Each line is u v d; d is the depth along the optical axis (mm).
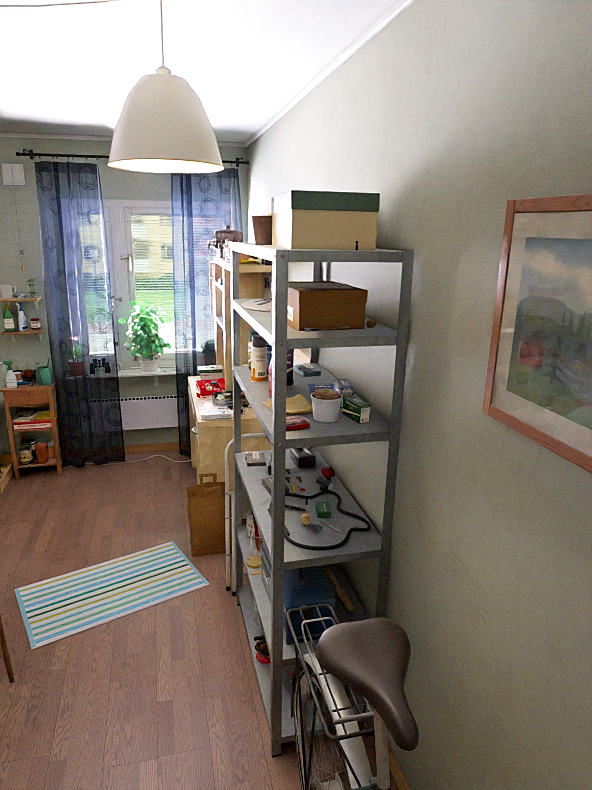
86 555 3114
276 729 1886
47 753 1908
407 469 1651
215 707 2128
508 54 1070
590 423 901
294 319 1624
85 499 3761
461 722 1399
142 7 1573
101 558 3089
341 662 1042
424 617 1586
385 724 1023
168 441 4608
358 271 1962
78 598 2740
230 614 2661
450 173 1316
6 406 3864
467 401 1302
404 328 1555
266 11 1596
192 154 1381
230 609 2697
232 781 1831
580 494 953
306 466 2365
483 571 1270
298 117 2632
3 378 4129
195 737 1994
